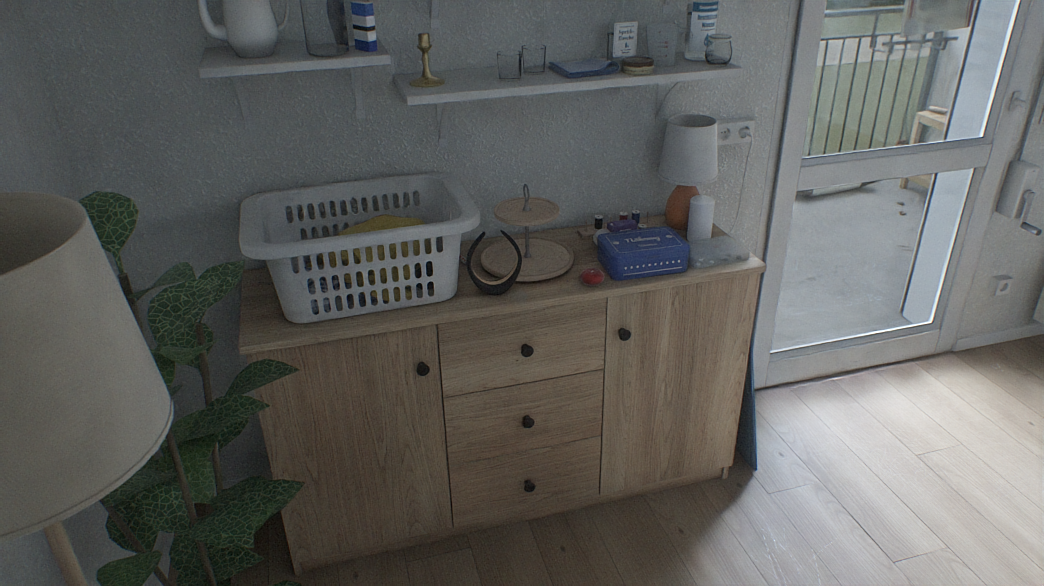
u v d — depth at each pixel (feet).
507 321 6.636
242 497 5.036
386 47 6.681
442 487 7.279
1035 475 8.434
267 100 6.604
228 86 6.467
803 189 8.588
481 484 7.400
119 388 2.796
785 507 8.062
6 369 2.440
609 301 6.844
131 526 5.360
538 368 6.960
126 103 6.307
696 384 7.597
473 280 6.554
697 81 7.661
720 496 8.214
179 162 6.632
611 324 6.966
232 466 8.174
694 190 7.692
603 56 7.270
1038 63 8.755
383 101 6.884
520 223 6.714
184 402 7.677
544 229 7.934
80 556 5.312
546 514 7.980
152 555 4.916
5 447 2.493
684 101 7.721
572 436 7.449
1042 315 10.375
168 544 7.568
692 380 7.558
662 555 7.524
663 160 7.550
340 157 7.003
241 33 5.749
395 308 6.471
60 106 6.183
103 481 2.752
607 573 7.341
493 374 6.850
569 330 6.865
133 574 4.761
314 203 6.869
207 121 6.545
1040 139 9.286
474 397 6.906
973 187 9.343
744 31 7.559
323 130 6.851
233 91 6.495
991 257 9.972
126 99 6.294
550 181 7.706
